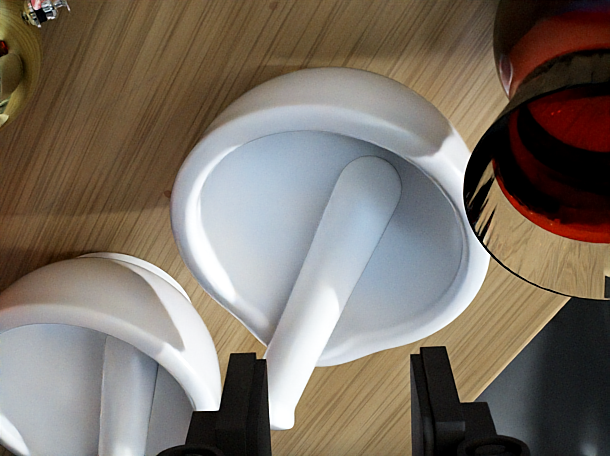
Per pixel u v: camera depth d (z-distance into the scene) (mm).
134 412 488
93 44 429
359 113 365
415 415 245
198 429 241
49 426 510
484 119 420
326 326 418
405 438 534
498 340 486
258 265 434
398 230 434
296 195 438
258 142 419
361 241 414
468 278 396
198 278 418
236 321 506
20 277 473
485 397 1076
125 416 488
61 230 490
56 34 429
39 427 508
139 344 445
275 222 438
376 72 416
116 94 442
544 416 1101
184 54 425
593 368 1160
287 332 417
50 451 505
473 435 233
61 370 515
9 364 500
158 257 490
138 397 488
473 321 482
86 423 516
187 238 406
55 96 447
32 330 501
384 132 365
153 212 475
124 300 450
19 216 490
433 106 391
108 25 423
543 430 1089
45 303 444
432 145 368
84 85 442
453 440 221
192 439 237
